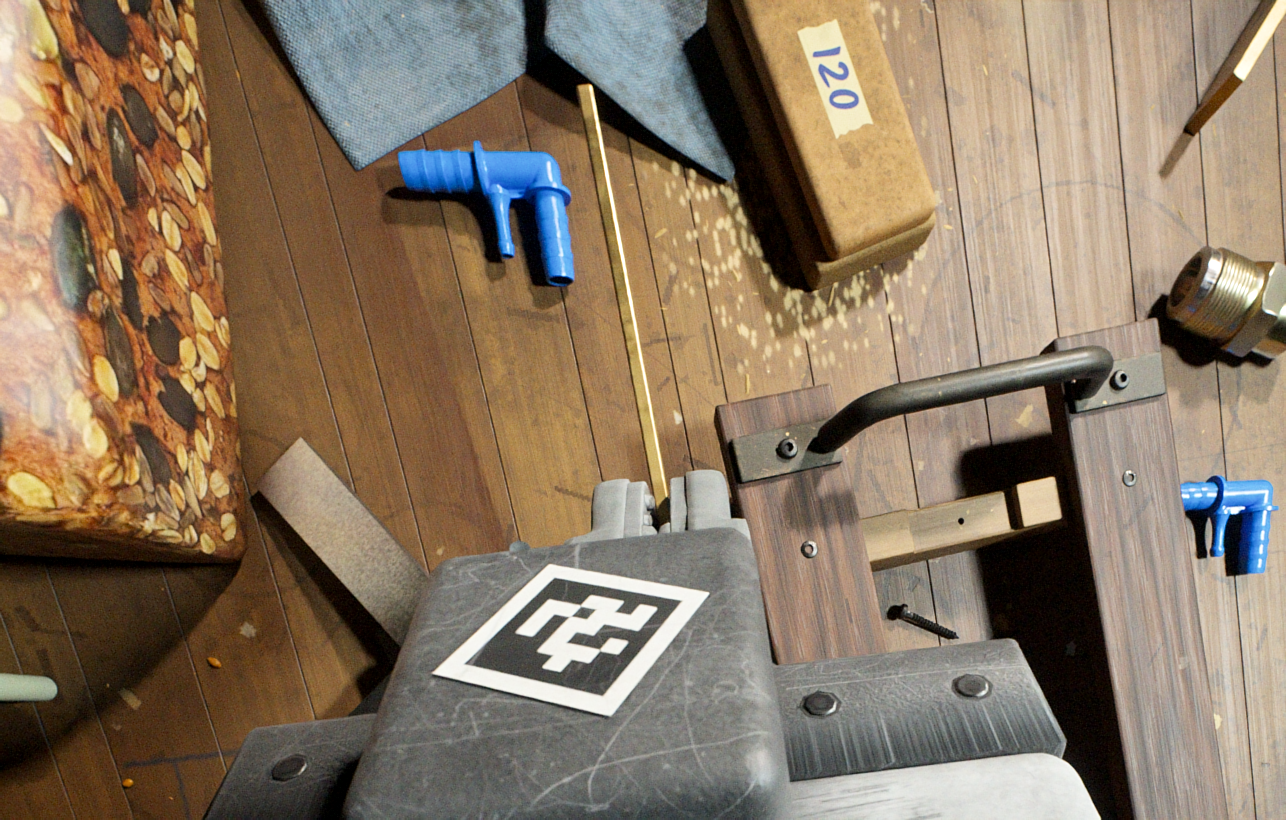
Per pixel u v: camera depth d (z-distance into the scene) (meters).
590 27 0.319
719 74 0.338
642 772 0.052
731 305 0.353
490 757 0.054
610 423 0.352
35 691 0.321
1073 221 0.372
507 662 0.061
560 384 0.346
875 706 0.088
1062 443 0.341
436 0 0.319
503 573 0.070
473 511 0.348
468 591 0.068
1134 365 0.331
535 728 0.056
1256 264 0.366
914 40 0.350
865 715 0.087
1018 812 0.075
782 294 0.356
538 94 0.330
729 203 0.346
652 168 0.340
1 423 0.228
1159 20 0.365
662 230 0.343
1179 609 0.353
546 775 0.053
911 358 0.369
